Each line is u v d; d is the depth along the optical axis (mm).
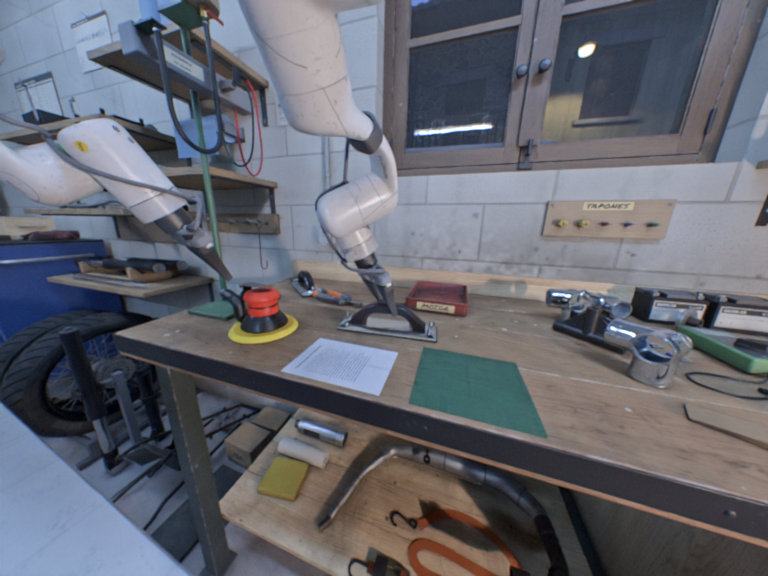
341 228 372
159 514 920
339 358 443
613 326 419
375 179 374
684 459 261
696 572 445
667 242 681
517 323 617
